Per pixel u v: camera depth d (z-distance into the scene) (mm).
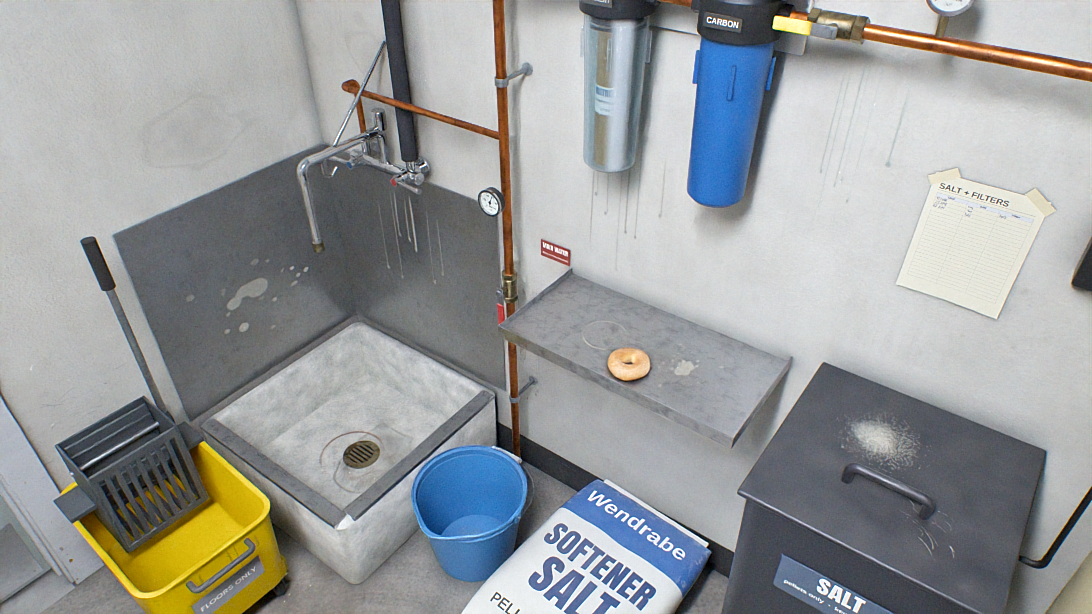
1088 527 1282
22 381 1654
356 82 1804
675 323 1594
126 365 1849
